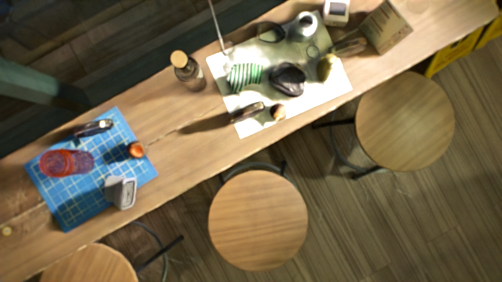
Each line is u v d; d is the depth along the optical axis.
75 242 1.497
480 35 2.568
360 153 2.554
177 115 1.506
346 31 1.512
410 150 1.794
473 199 2.548
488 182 2.550
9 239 1.498
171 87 1.508
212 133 1.505
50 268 1.784
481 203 2.548
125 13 2.570
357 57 1.511
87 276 1.783
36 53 2.565
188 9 2.571
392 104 1.798
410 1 1.515
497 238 2.544
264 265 1.784
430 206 2.547
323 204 2.548
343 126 2.557
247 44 1.511
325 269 2.540
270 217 1.788
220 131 1.505
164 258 2.265
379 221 2.546
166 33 2.115
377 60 1.510
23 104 2.559
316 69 1.503
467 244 2.543
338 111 2.559
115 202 1.425
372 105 1.798
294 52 1.510
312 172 2.551
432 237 2.544
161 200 1.500
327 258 2.541
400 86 1.799
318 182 2.550
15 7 2.571
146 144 1.504
